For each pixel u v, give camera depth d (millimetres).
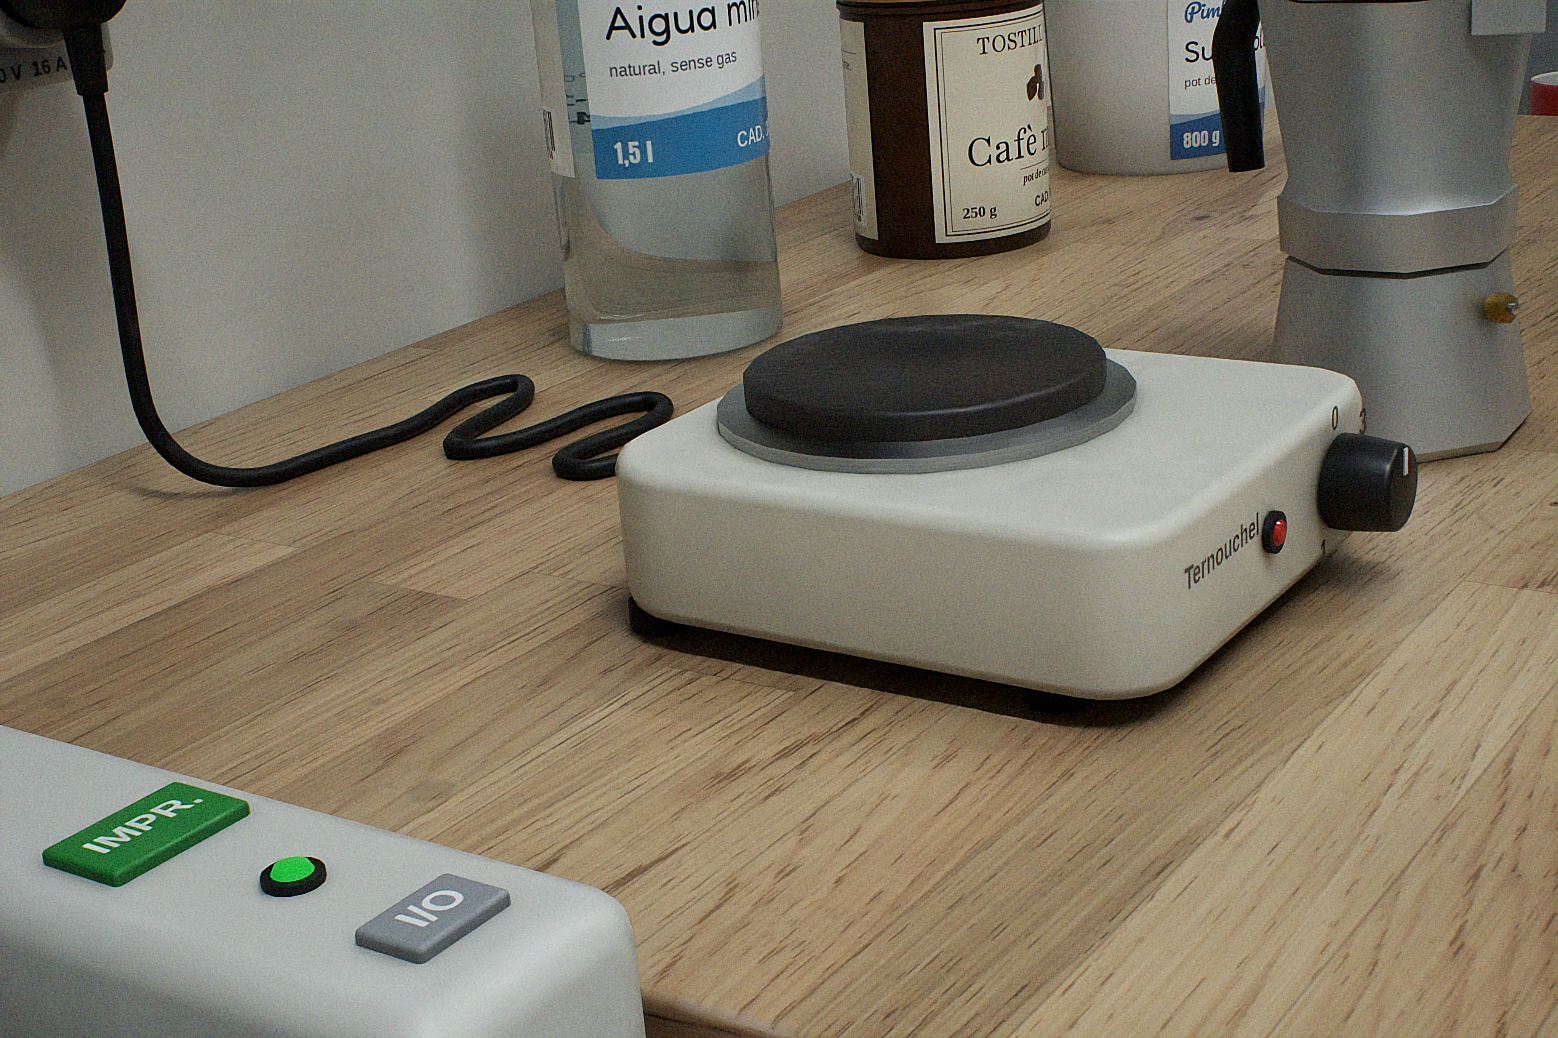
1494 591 608
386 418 854
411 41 950
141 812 445
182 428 874
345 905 408
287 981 387
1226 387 625
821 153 1211
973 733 550
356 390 896
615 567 681
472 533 721
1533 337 833
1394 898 460
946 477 571
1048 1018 429
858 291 983
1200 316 898
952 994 439
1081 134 1179
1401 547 644
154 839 433
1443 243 693
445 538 719
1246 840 488
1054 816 506
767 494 576
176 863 430
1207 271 966
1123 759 530
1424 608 601
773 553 580
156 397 862
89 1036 419
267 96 889
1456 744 524
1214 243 1014
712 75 863
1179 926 457
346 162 928
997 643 549
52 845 435
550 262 1041
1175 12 1133
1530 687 549
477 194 995
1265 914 458
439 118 969
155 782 465
